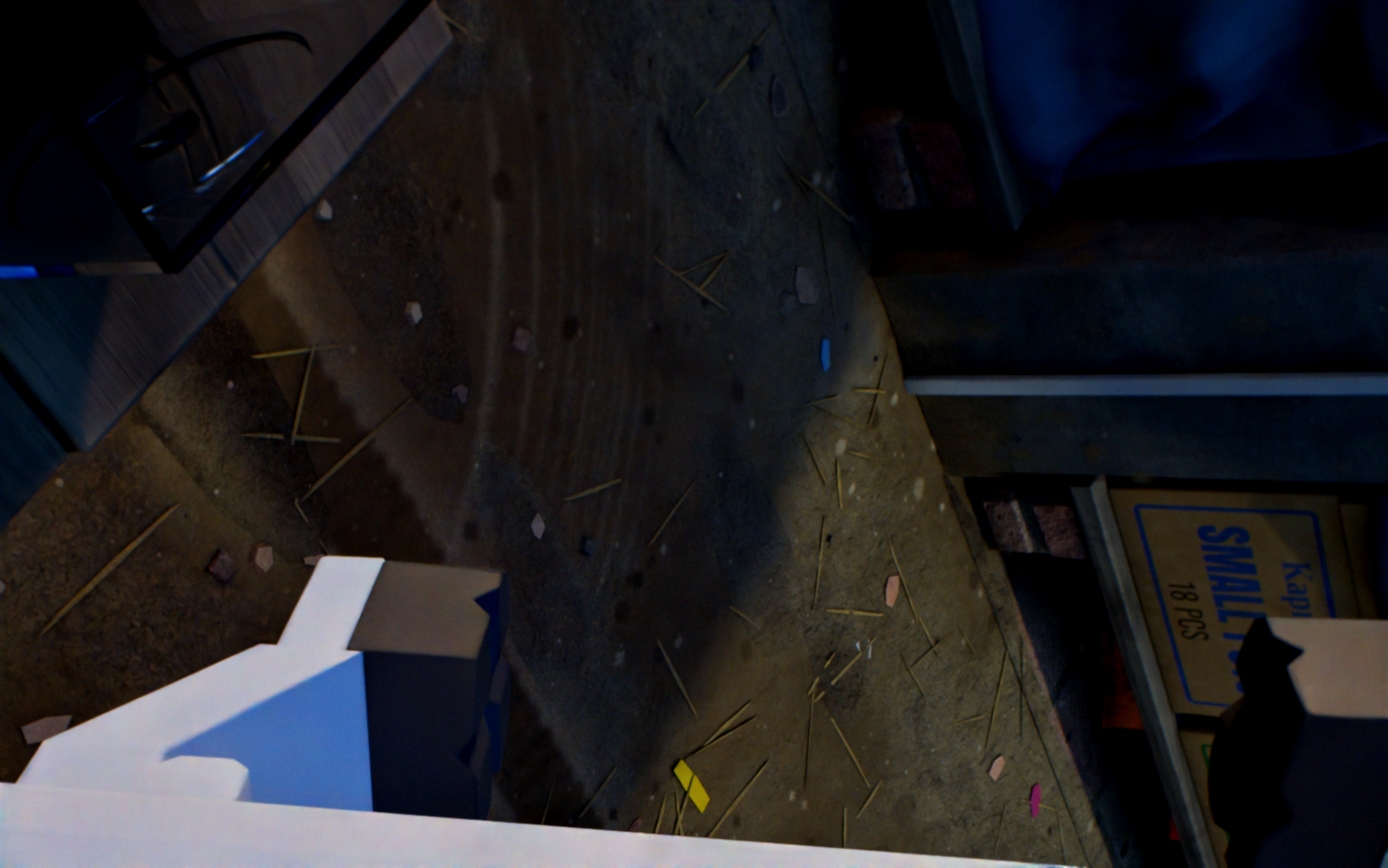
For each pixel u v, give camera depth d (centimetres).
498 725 14.4
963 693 234.2
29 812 9.7
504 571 13.9
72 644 130.6
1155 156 177.3
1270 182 179.6
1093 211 189.2
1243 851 13.4
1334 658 12.9
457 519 157.7
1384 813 12.7
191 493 135.9
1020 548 227.3
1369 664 12.8
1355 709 12.3
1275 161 181.3
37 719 129.6
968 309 195.9
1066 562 249.6
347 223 142.2
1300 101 164.7
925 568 220.5
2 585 124.8
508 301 157.4
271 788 12.5
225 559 139.0
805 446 196.0
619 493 173.8
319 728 12.7
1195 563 217.7
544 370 162.5
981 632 234.6
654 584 180.6
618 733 181.0
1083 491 212.9
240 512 139.5
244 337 136.7
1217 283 177.5
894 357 205.8
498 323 156.9
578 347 165.3
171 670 137.6
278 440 141.1
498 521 161.6
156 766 11.4
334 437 145.4
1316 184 176.3
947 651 228.8
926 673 225.9
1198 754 248.0
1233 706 14.2
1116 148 179.0
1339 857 13.0
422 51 40.7
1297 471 191.7
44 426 35.3
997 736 243.8
